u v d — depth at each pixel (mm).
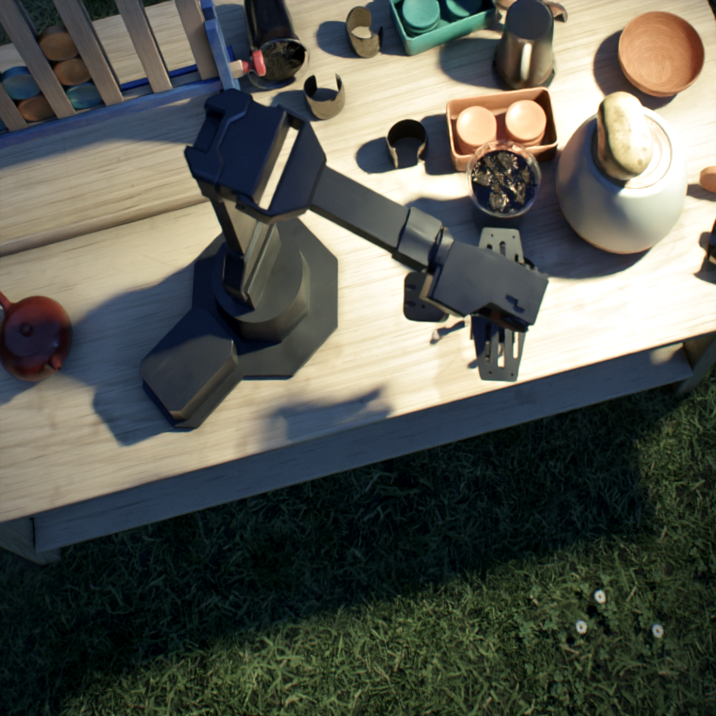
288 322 1368
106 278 1473
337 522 1871
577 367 1349
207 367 1345
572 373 1778
